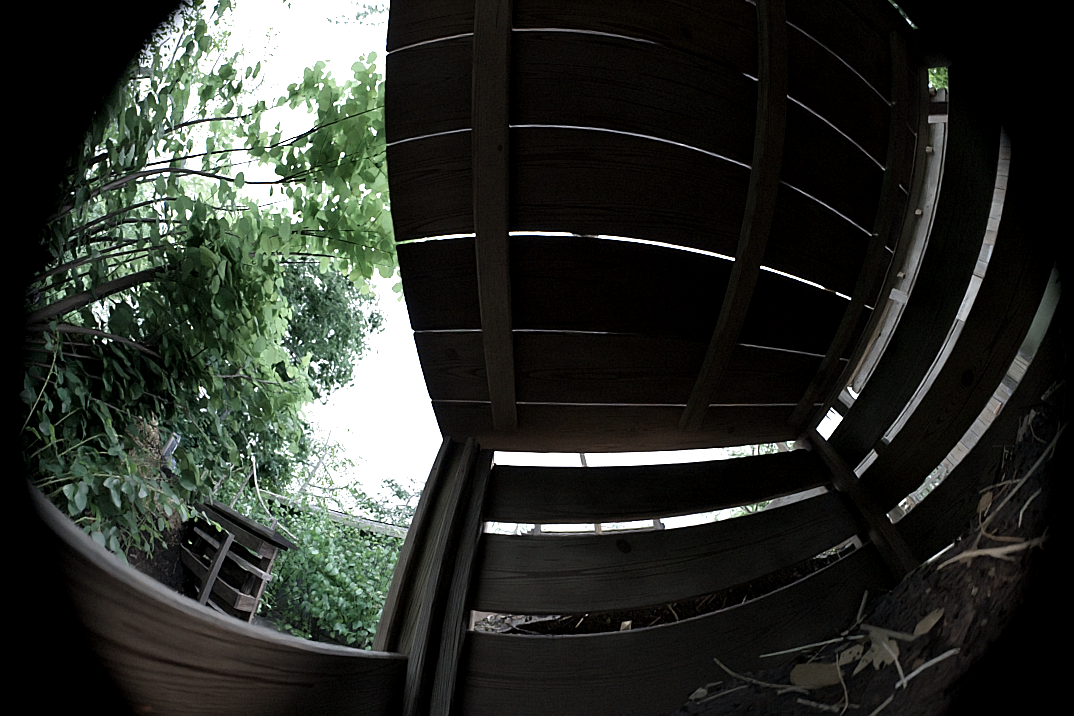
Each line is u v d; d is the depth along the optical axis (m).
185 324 0.559
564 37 0.144
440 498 0.382
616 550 0.339
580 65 0.168
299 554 1.776
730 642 0.200
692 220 0.277
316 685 0.067
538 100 0.198
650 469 0.470
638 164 0.241
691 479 0.444
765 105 0.150
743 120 0.182
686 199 0.261
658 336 0.388
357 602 1.741
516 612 0.264
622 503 0.409
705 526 0.358
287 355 2.081
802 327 0.352
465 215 0.283
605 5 0.109
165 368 0.552
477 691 0.175
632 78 0.173
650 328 0.374
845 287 0.293
